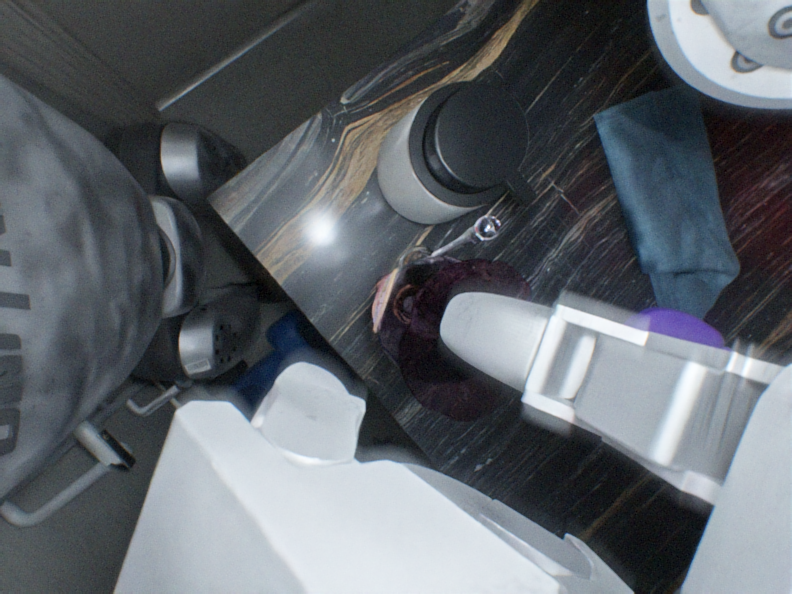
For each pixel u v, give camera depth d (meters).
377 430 1.318
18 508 0.542
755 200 0.407
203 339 0.516
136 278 0.291
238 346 0.584
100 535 0.653
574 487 0.410
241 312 0.606
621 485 0.419
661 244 0.372
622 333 0.097
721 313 0.416
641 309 0.399
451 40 0.337
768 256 0.418
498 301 0.115
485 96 0.225
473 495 0.118
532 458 0.397
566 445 0.402
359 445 1.313
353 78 1.178
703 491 0.073
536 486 0.402
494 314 0.113
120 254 0.264
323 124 0.327
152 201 0.431
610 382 0.087
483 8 0.338
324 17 1.145
